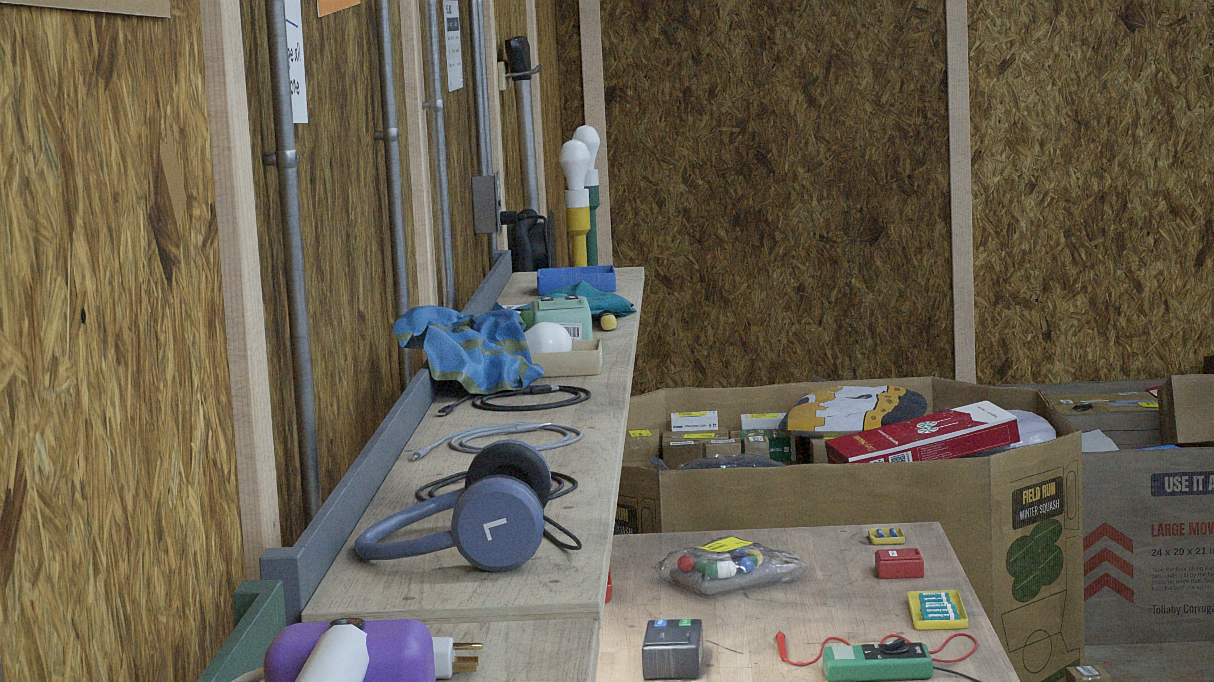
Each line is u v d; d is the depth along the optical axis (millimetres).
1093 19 6464
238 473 1735
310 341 2093
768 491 4465
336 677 933
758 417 5332
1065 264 6589
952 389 5350
